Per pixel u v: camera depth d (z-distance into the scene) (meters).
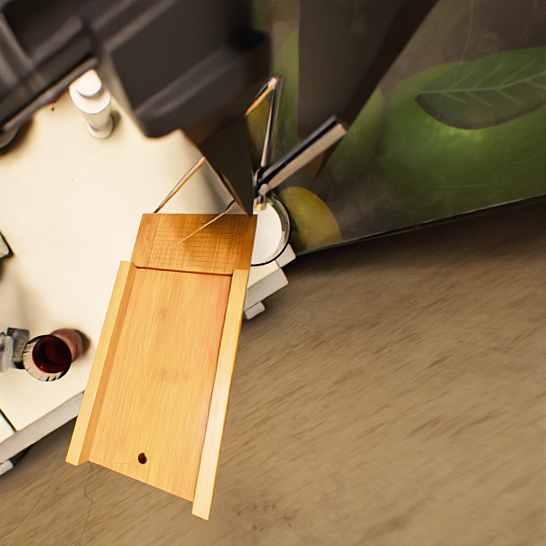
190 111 0.052
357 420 0.204
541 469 0.126
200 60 0.051
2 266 0.425
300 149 0.099
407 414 0.186
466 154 0.202
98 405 0.221
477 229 0.363
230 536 0.179
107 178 0.421
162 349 0.225
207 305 0.223
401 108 0.223
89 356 0.452
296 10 0.254
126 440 0.213
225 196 0.437
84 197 0.422
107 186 0.422
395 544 0.131
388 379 0.222
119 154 0.418
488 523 0.120
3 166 0.408
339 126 0.088
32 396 0.453
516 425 0.146
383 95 0.229
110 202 0.425
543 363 0.166
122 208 0.428
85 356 0.452
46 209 0.420
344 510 0.155
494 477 0.132
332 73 0.088
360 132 0.263
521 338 0.189
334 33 0.082
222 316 0.217
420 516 0.135
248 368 0.374
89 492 0.319
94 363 0.222
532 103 0.163
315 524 0.157
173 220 0.257
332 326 0.348
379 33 0.072
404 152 0.238
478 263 0.294
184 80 0.052
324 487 0.173
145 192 0.427
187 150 0.424
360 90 0.084
